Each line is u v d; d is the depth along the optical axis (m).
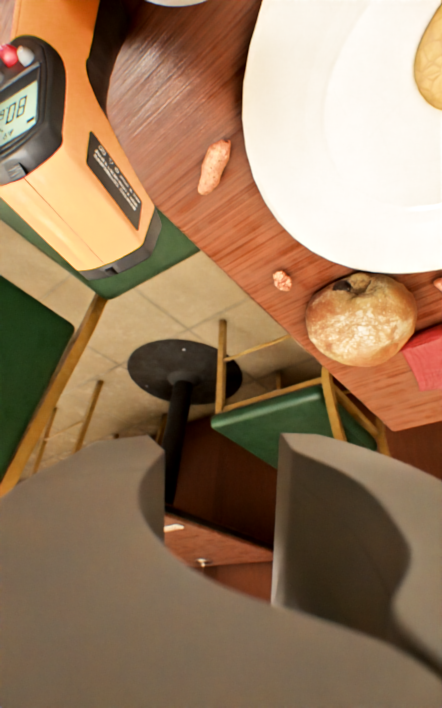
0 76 0.161
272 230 0.338
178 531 1.219
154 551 0.050
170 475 1.546
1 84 0.160
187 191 0.314
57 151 0.146
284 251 0.354
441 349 0.446
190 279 1.389
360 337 0.352
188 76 0.251
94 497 0.064
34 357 0.697
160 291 1.446
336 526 0.080
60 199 0.158
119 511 0.059
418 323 0.418
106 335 1.675
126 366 1.853
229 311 1.507
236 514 1.729
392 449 1.436
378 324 0.346
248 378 1.870
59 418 2.330
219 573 1.631
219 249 0.357
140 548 0.051
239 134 0.278
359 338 0.353
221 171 0.292
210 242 0.352
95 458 0.088
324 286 0.385
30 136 0.141
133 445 0.099
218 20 0.228
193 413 2.184
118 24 0.213
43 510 0.060
